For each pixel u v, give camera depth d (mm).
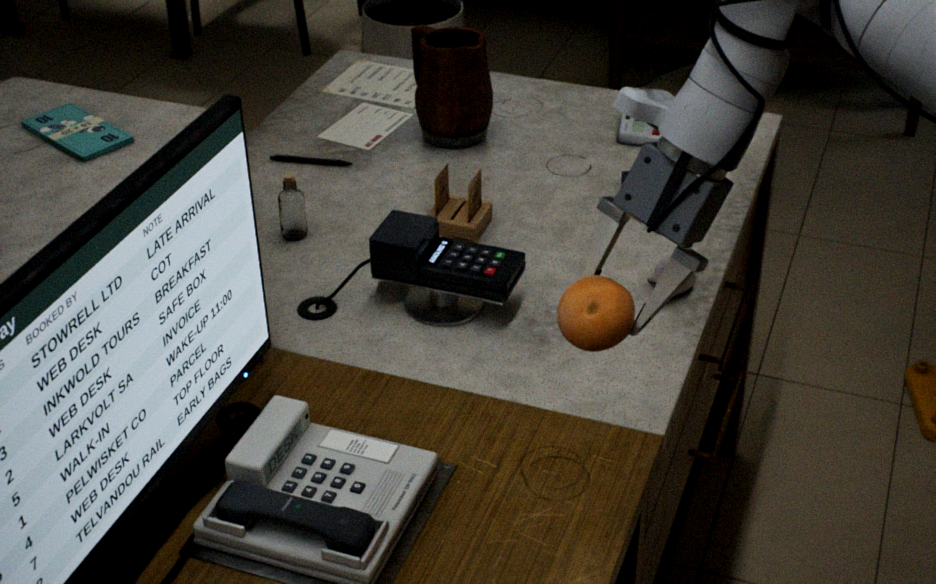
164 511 1447
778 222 3403
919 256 3262
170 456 1351
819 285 3158
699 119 1067
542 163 2105
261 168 2099
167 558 1388
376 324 1739
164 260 1264
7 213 1323
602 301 1108
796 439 2690
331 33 4459
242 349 1459
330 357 1679
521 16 4569
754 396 2808
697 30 3950
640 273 1835
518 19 4547
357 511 1357
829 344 2960
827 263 3239
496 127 2211
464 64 2061
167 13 4203
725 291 2081
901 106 3958
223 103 1336
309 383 1635
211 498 1464
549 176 2069
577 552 1390
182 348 1330
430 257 1723
